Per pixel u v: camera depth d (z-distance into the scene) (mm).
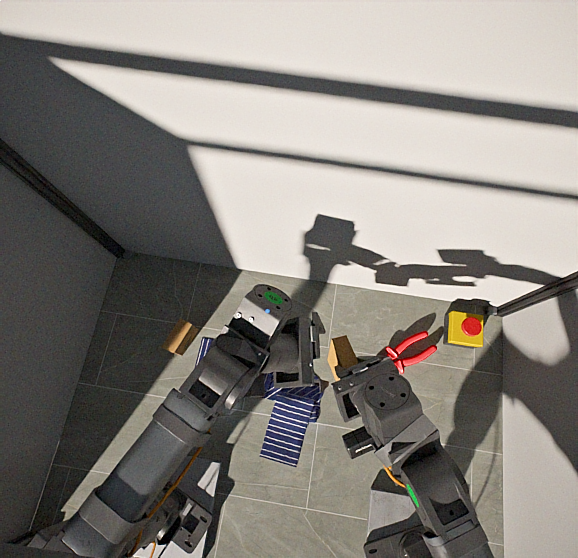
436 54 326
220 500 837
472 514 454
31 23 364
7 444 711
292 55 350
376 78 360
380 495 827
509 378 887
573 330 703
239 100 416
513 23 292
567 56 311
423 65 339
